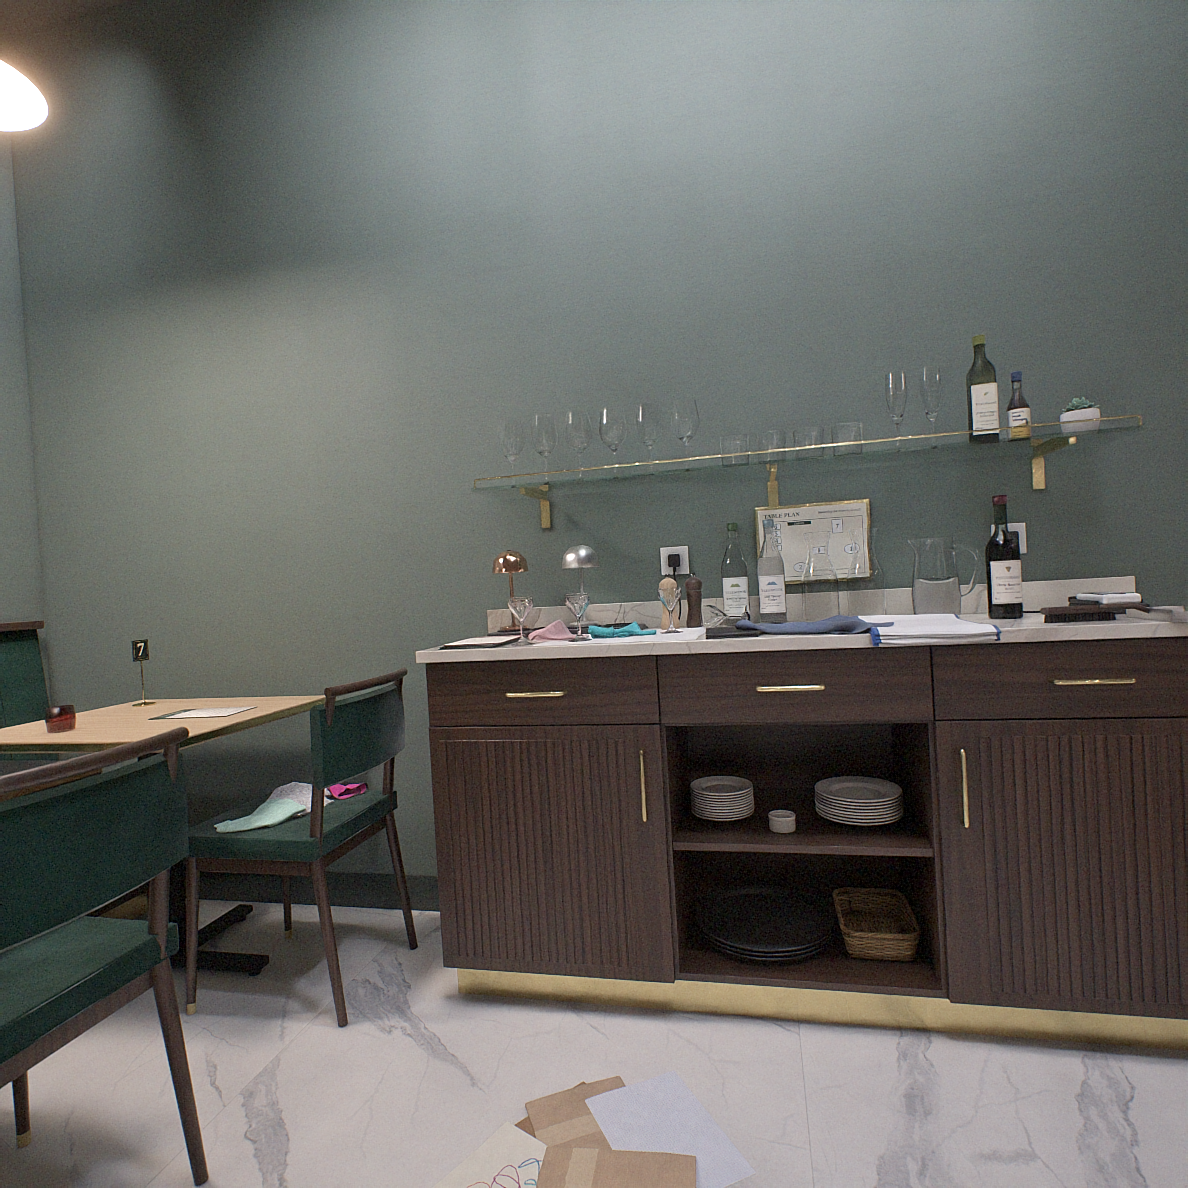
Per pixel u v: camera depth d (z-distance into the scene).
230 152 2.447
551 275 2.202
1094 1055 1.493
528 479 2.238
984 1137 1.298
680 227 2.109
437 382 2.298
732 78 2.063
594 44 2.151
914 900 1.808
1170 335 1.835
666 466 2.139
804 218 2.029
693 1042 1.611
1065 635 1.446
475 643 1.768
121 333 2.570
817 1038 1.600
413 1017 1.770
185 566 2.537
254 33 2.412
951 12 1.928
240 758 2.509
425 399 2.310
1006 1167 1.231
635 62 2.125
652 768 1.668
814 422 2.039
